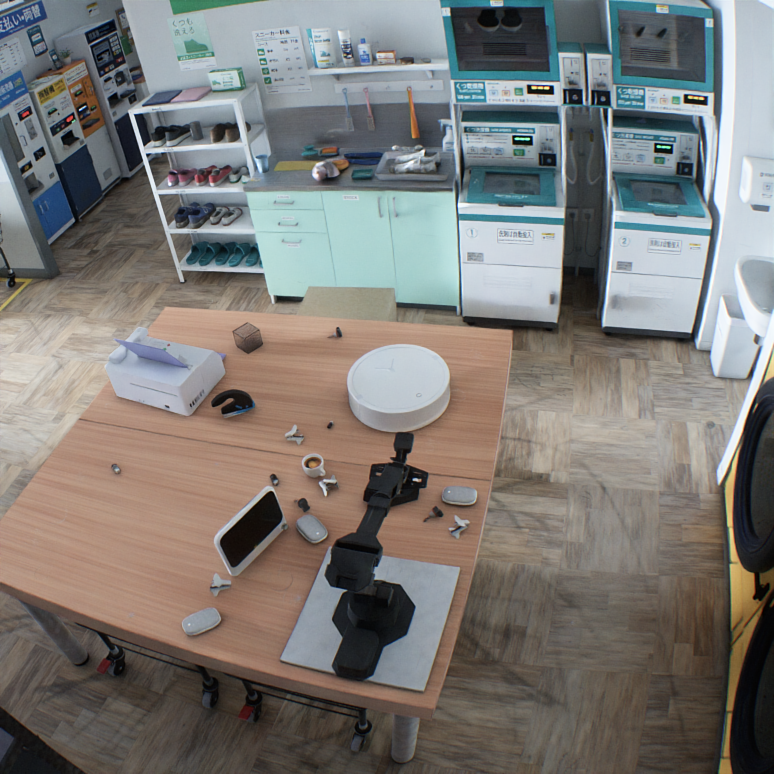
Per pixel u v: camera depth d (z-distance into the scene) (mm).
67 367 4262
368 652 1421
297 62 3710
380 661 1440
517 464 2710
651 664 1714
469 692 1936
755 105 1998
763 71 1885
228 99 3709
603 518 2314
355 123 3794
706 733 1380
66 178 5903
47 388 4128
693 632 1725
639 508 2276
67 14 6179
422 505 1815
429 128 3592
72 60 6091
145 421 2449
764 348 1807
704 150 2650
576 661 1866
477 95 2896
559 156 3109
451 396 2137
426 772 1735
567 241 3575
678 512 2171
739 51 1910
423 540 1715
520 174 3216
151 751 2072
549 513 2442
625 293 2940
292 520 1909
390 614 1471
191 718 2161
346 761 1863
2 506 3352
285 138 4072
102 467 2302
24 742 1596
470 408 2067
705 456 2322
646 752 1449
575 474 2549
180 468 2207
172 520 2027
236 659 1569
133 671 2390
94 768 2047
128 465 2280
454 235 3371
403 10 3224
